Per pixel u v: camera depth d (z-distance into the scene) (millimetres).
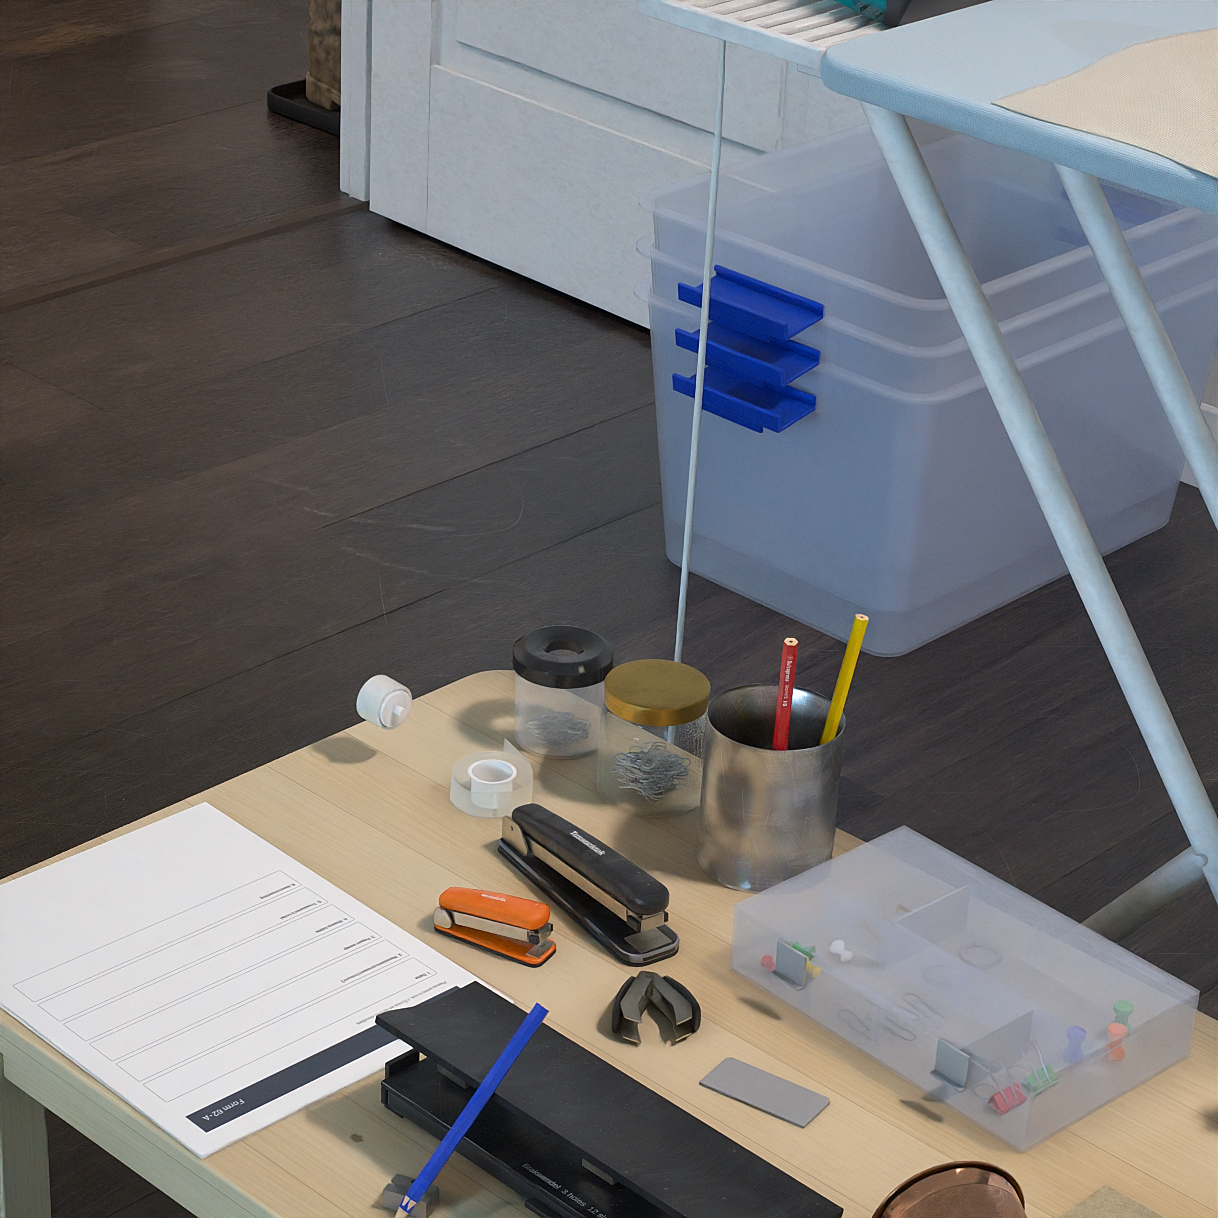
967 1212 1452
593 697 2977
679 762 1928
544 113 3811
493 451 3474
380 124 4047
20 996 1702
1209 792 2868
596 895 1790
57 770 2808
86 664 2989
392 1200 1552
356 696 2957
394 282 3920
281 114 4483
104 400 3551
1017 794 2849
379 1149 1599
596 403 3607
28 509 3287
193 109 4495
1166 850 2772
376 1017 1594
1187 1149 1630
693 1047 1693
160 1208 2259
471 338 3767
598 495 3384
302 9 4968
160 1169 1684
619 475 3433
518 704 2027
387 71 4006
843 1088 1665
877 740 2927
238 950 1753
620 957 1763
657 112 3672
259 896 1804
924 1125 1639
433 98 3955
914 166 1915
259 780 1925
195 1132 1601
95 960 1737
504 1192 1572
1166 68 1816
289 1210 1551
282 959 1747
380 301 3860
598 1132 1521
